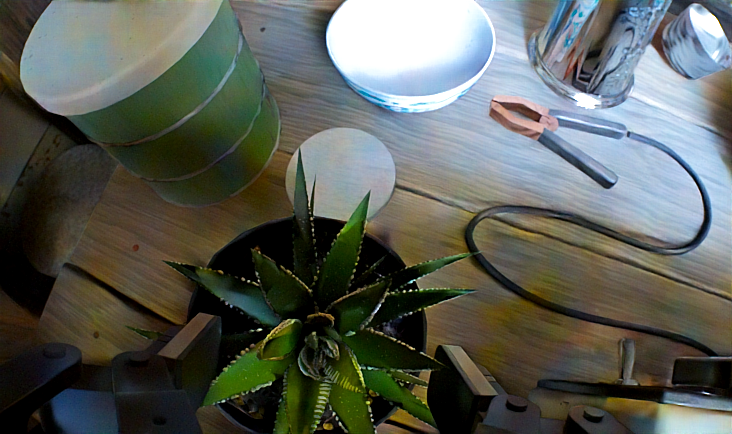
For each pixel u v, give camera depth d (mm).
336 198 287
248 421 141
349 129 307
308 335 127
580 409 82
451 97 258
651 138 291
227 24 209
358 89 264
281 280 123
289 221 144
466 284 266
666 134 292
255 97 262
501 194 286
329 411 150
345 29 299
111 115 184
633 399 118
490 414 79
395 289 144
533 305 256
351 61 307
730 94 301
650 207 271
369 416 127
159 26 168
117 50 165
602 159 289
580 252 265
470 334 253
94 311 279
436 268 142
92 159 884
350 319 129
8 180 899
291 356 136
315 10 374
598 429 73
